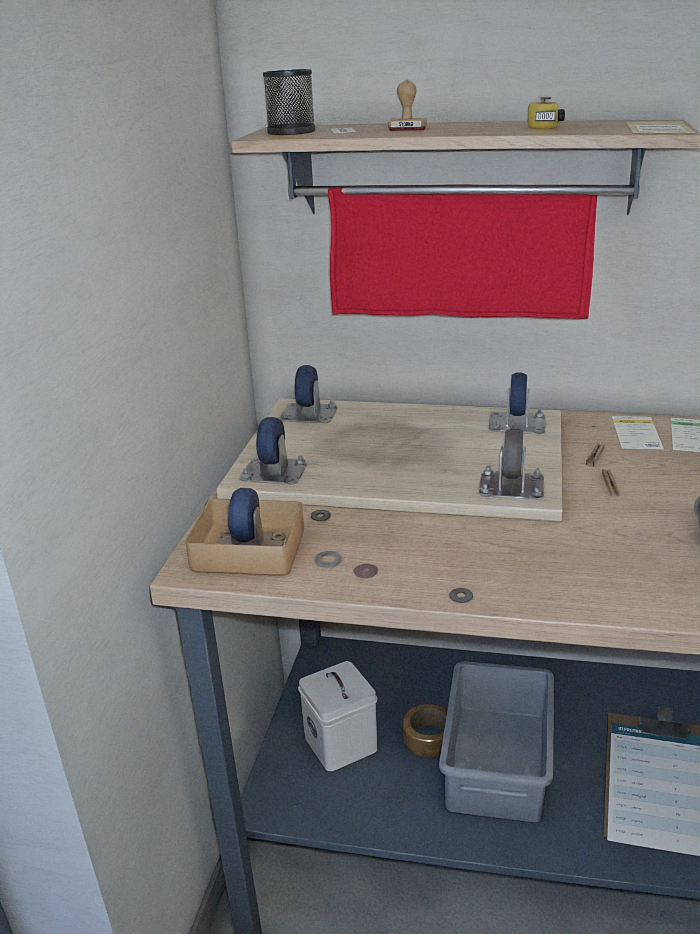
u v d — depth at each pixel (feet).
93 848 4.016
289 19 4.861
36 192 3.276
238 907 5.235
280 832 5.100
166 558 4.702
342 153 5.152
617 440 5.145
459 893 5.755
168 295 4.534
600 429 5.288
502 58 4.732
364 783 5.408
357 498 4.541
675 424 5.300
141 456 4.328
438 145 4.359
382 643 6.621
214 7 4.892
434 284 4.863
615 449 5.043
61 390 3.548
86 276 3.690
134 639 4.357
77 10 3.464
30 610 3.405
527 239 4.642
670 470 4.787
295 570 4.086
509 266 4.730
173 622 4.843
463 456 4.899
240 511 4.041
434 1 4.668
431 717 5.793
